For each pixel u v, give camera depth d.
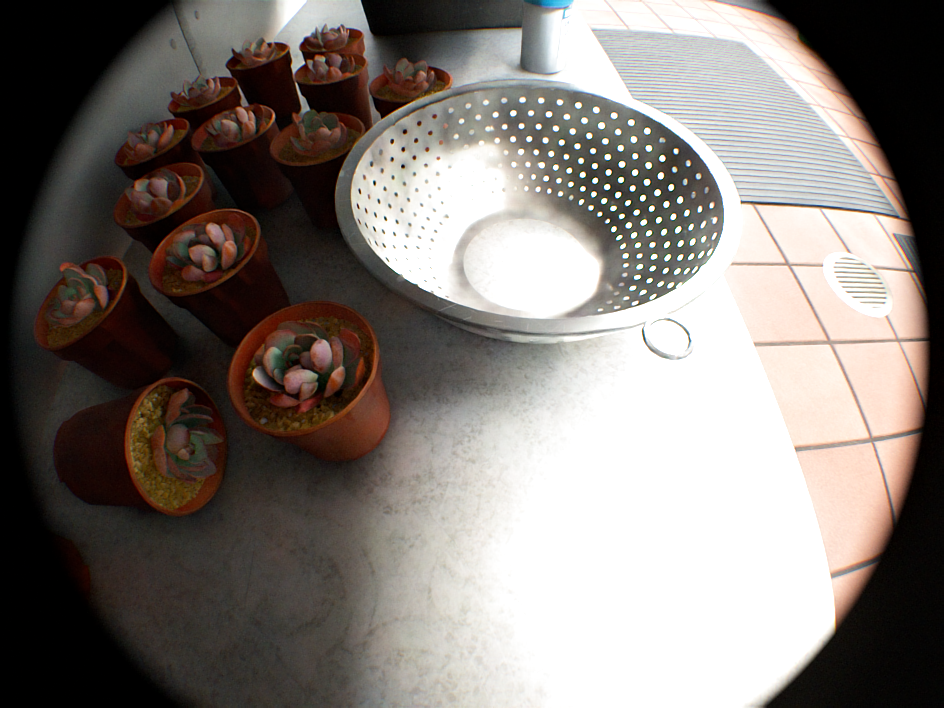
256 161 0.381
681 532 0.249
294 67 0.642
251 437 0.294
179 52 0.517
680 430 0.285
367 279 0.372
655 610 0.226
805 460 0.460
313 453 0.261
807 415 0.490
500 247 0.388
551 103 0.375
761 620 0.217
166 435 0.242
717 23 1.271
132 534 0.256
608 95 0.353
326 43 0.474
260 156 0.381
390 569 0.245
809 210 0.704
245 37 0.698
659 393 0.301
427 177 0.384
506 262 0.377
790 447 0.274
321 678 0.213
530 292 0.357
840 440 0.469
